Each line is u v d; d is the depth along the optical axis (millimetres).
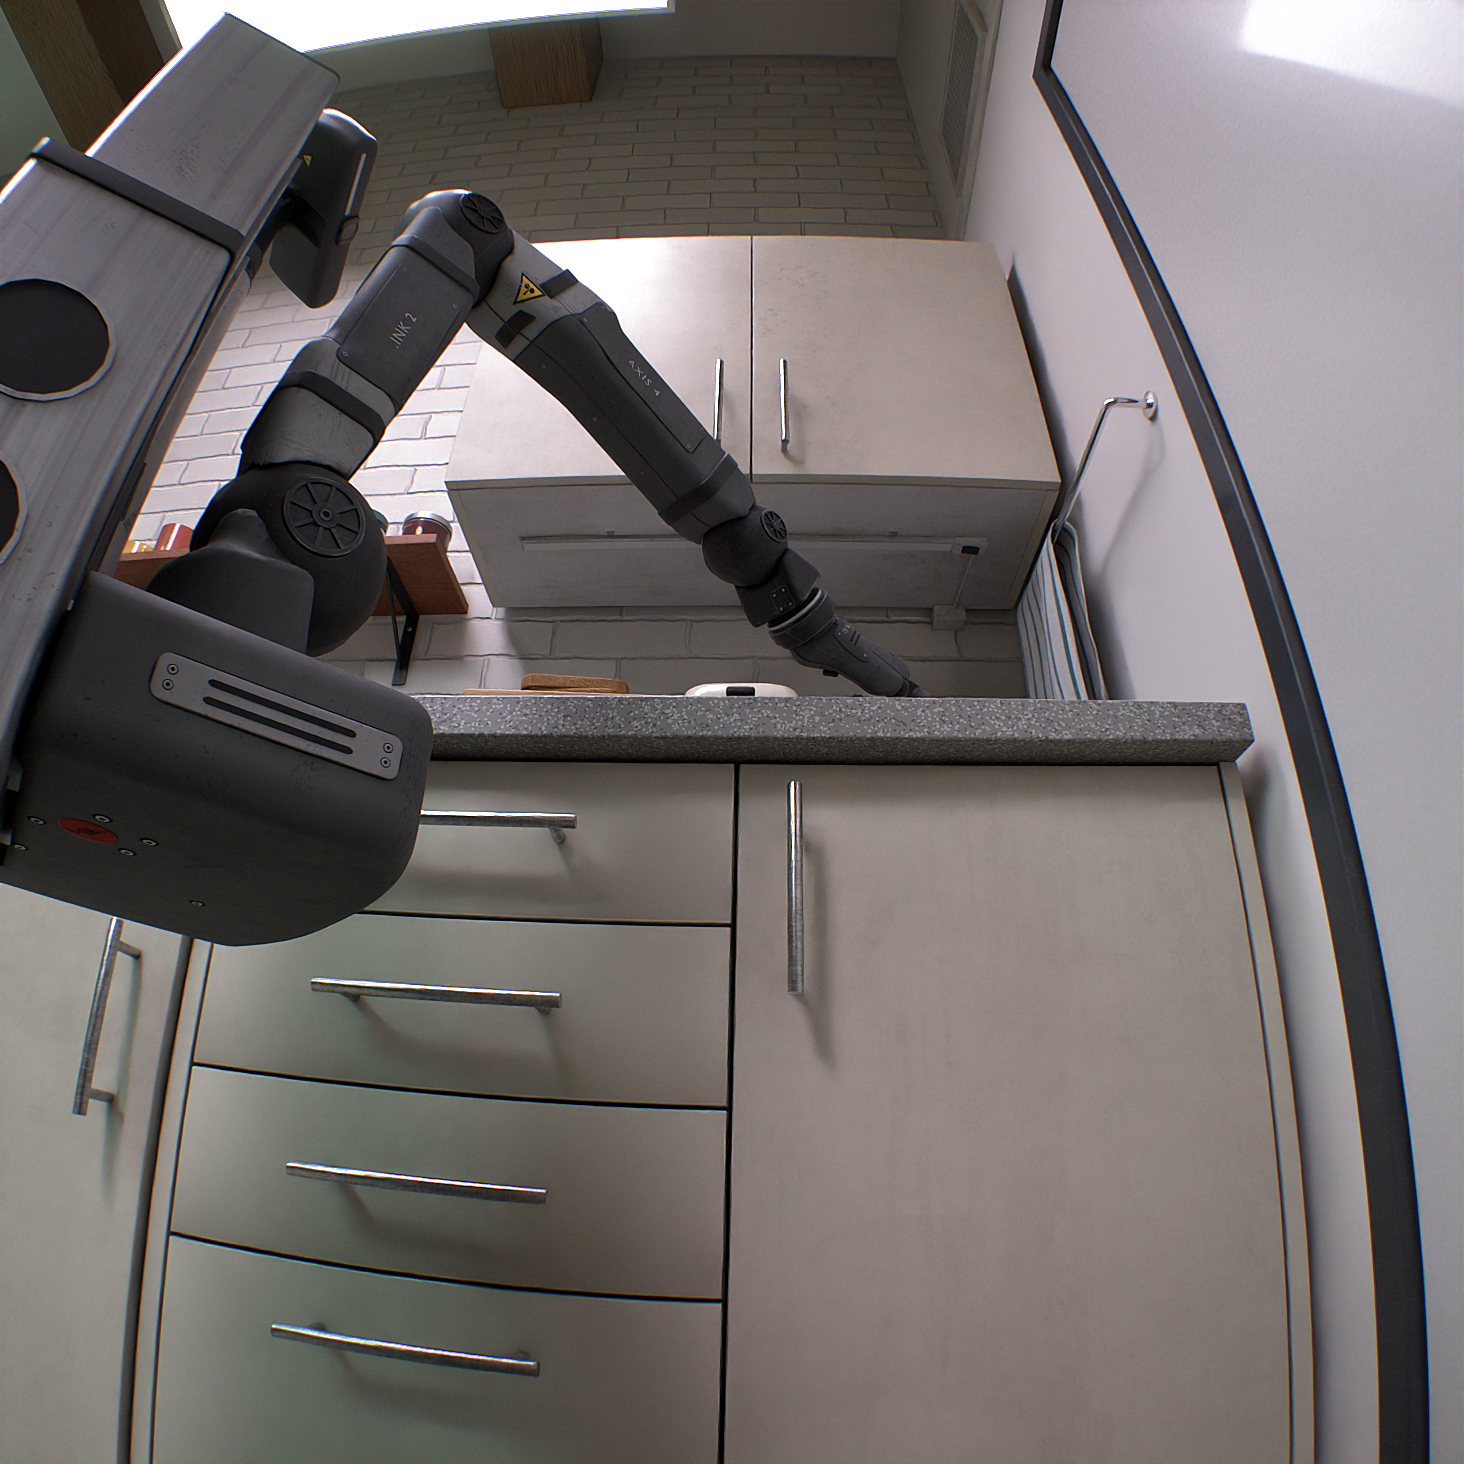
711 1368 579
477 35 2520
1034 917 724
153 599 343
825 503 1310
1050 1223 614
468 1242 624
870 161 2241
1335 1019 627
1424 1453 424
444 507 1704
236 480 465
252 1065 686
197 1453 539
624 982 714
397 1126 664
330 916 487
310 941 734
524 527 1372
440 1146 657
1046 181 1285
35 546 287
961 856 750
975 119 1642
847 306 1430
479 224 640
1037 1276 597
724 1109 685
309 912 482
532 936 733
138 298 342
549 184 2236
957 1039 683
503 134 2397
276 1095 675
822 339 1391
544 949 728
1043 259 1342
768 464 1269
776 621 835
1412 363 532
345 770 378
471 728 776
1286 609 734
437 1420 561
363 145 719
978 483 1258
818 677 1503
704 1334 591
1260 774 771
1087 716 760
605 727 771
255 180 421
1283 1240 595
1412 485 550
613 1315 598
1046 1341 574
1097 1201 619
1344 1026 613
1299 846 701
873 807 773
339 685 389
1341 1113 602
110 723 314
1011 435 1286
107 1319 576
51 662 305
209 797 343
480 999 668
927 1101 662
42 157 320
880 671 845
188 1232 622
